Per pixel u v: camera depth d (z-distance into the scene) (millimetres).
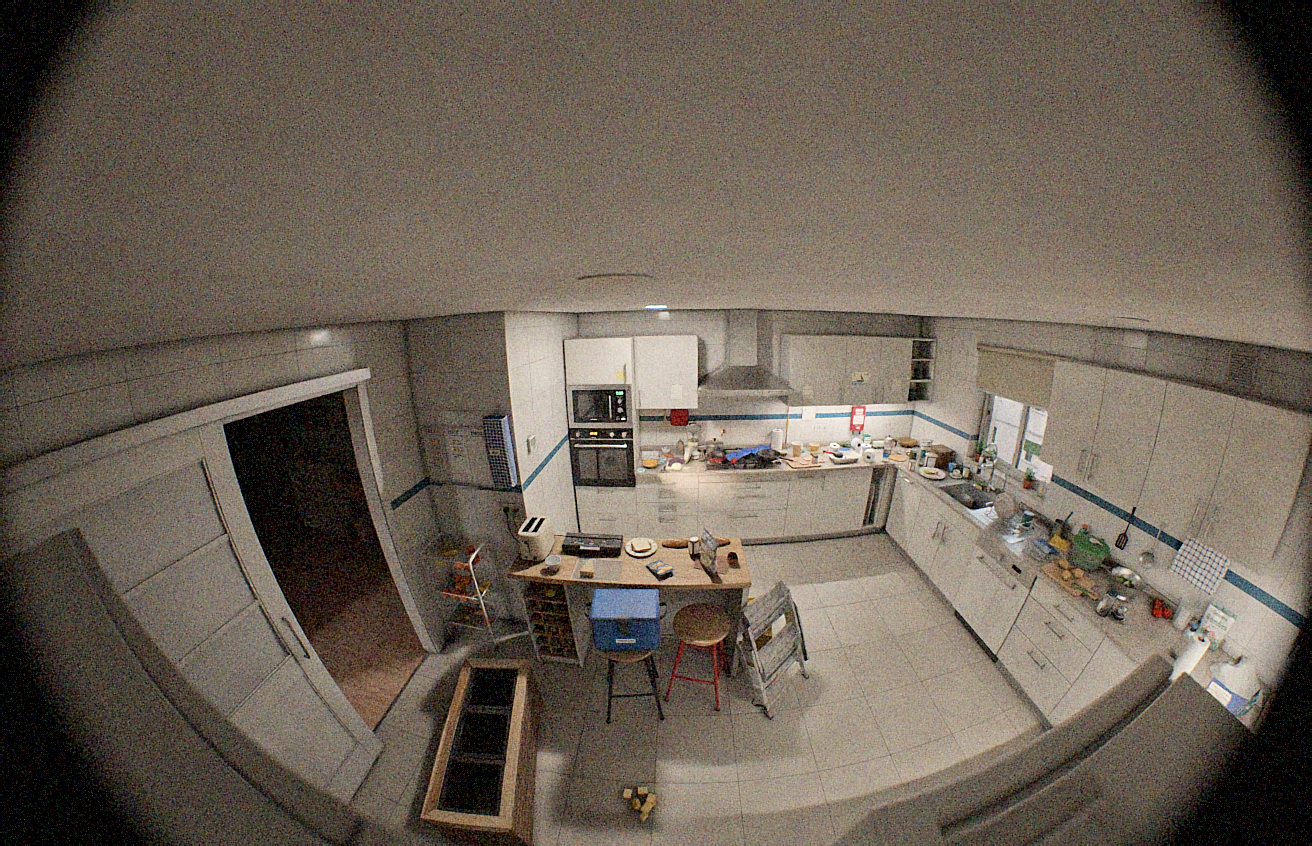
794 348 3319
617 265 539
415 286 570
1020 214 165
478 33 65
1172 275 154
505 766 1068
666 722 1664
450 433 2172
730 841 922
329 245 228
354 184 138
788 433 3818
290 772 57
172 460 588
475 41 68
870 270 523
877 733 1363
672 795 1197
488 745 1331
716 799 1159
